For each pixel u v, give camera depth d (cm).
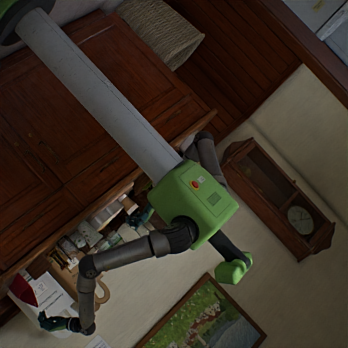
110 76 378.6
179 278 401.1
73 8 377.4
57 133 344.2
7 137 329.0
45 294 332.6
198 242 288.3
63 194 329.2
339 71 439.6
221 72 482.4
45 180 327.8
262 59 458.2
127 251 278.3
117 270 384.6
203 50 481.8
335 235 477.3
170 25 437.4
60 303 333.8
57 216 322.4
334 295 450.5
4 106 336.6
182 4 472.4
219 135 466.3
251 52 460.3
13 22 293.0
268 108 477.1
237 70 474.0
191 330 386.6
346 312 448.4
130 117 294.0
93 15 403.4
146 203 388.5
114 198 345.8
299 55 440.1
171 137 377.6
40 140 337.2
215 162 328.9
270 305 422.2
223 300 406.4
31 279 332.9
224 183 321.5
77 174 338.3
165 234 276.6
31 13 296.4
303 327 425.9
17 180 320.9
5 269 296.7
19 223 310.6
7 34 298.6
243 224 443.1
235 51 467.2
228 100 488.7
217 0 455.0
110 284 378.4
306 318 430.4
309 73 445.1
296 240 442.3
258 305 418.0
